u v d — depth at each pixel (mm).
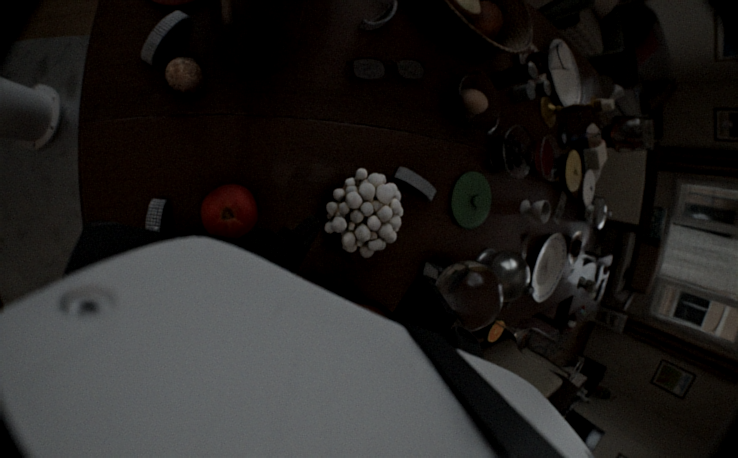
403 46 323
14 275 228
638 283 2461
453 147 398
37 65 183
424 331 51
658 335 2241
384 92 329
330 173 325
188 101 231
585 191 561
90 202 200
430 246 420
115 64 177
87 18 457
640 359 2484
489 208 455
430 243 419
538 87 370
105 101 183
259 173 287
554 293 689
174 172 243
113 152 203
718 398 1263
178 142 237
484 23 327
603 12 1016
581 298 1629
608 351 3009
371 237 292
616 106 1807
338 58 292
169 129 229
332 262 352
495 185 459
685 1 737
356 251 365
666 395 1975
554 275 637
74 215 289
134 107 203
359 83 312
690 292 1921
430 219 408
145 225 221
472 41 315
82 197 211
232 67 242
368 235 283
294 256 79
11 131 152
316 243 337
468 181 417
